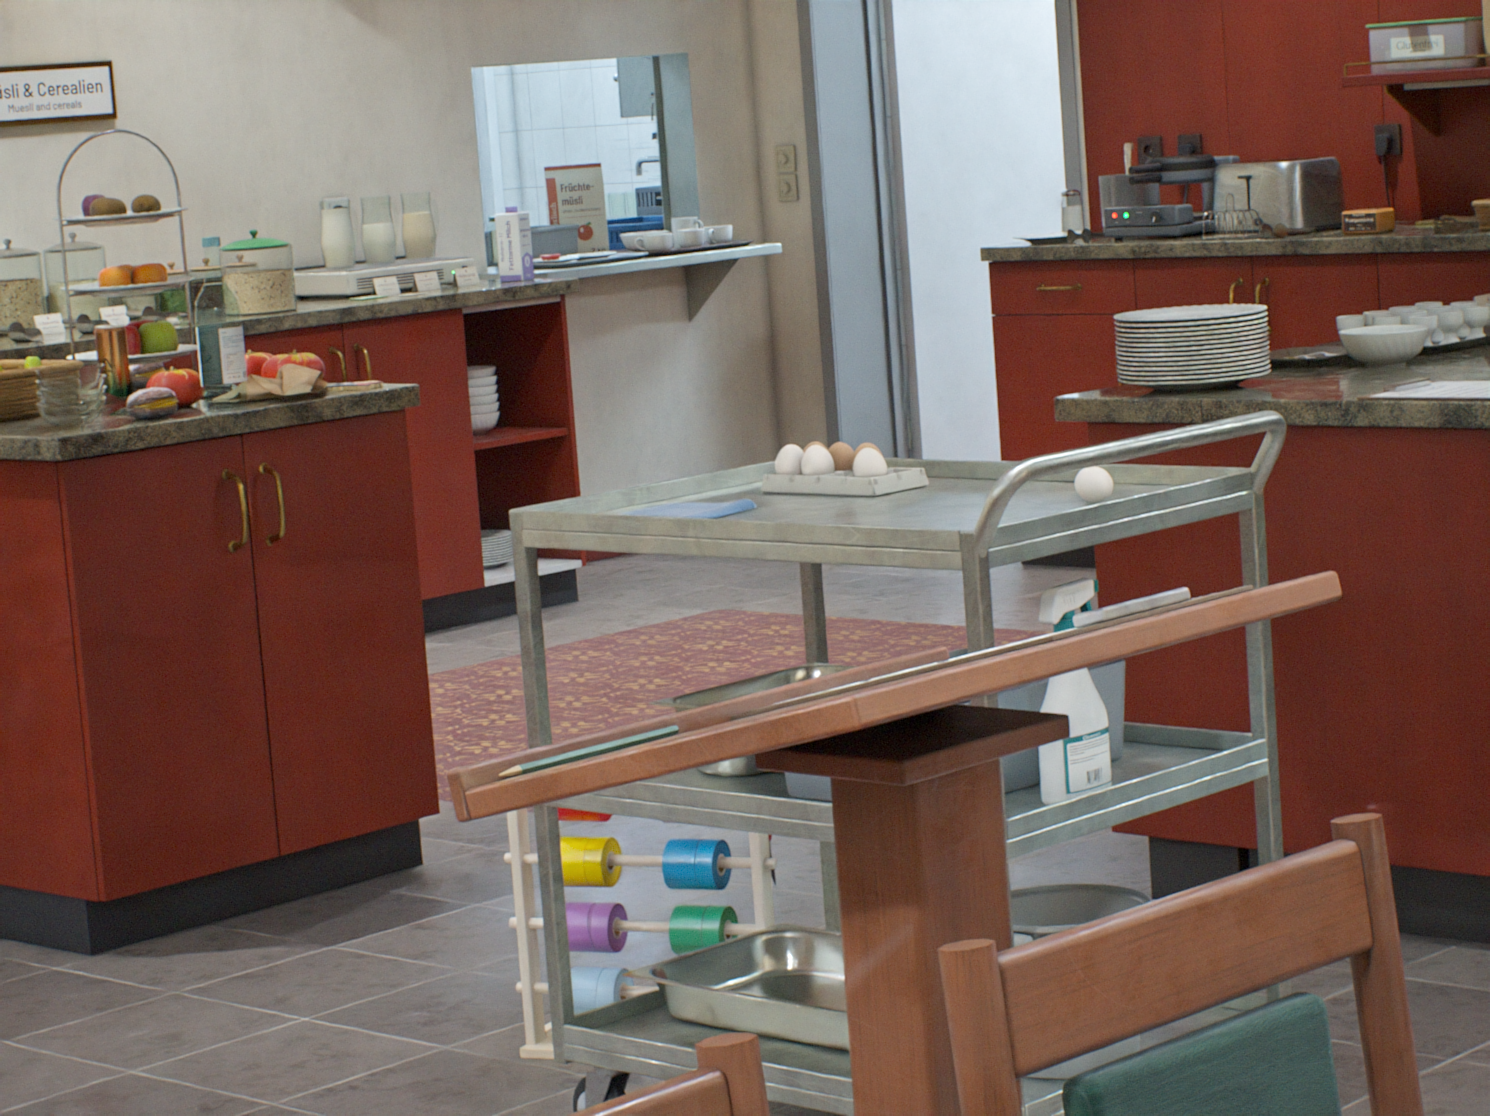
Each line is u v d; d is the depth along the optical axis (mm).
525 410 9990
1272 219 9372
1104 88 10282
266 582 6306
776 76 11155
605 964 5811
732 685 4854
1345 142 9743
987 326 11600
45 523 6042
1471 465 5379
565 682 8611
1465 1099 4741
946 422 11470
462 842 6845
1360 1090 4815
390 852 6613
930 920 2472
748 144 11221
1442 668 5466
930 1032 2478
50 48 9321
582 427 10746
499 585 9756
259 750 6307
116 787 6087
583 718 8100
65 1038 5590
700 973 4950
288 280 9201
